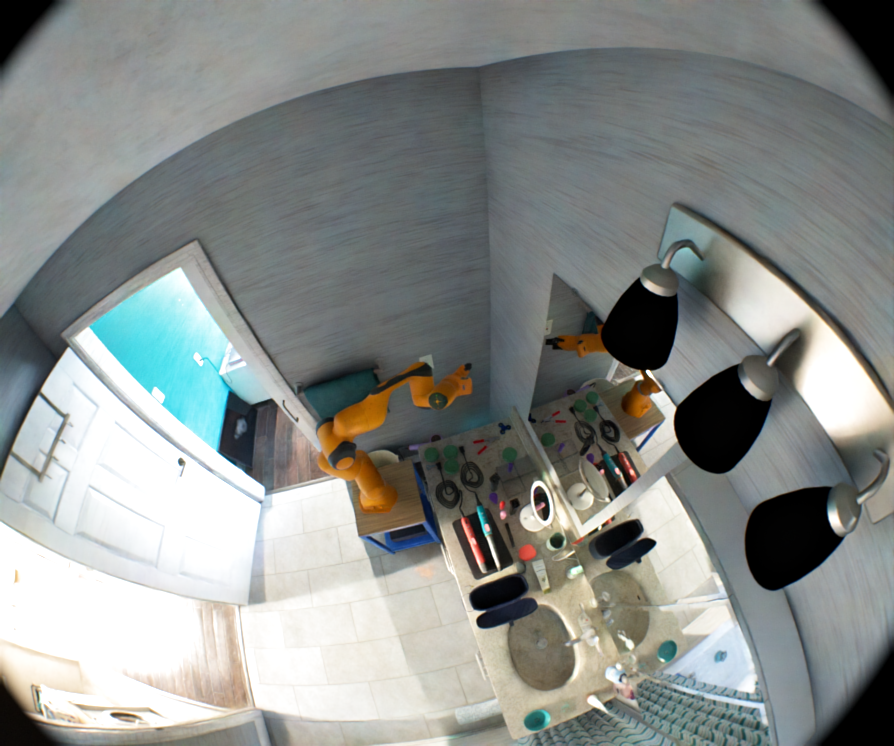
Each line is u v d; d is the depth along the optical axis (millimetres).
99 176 265
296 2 106
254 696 1200
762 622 196
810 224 153
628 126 371
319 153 810
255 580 1868
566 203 654
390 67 544
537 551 1182
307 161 817
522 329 1205
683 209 337
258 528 2173
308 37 195
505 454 1494
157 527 1193
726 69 145
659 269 332
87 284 718
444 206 1078
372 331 1421
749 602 230
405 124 817
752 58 93
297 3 108
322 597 1793
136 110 147
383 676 1395
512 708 732
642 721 560
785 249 204
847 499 95
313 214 958
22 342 562
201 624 1554
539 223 812
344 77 547
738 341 326
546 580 1072
